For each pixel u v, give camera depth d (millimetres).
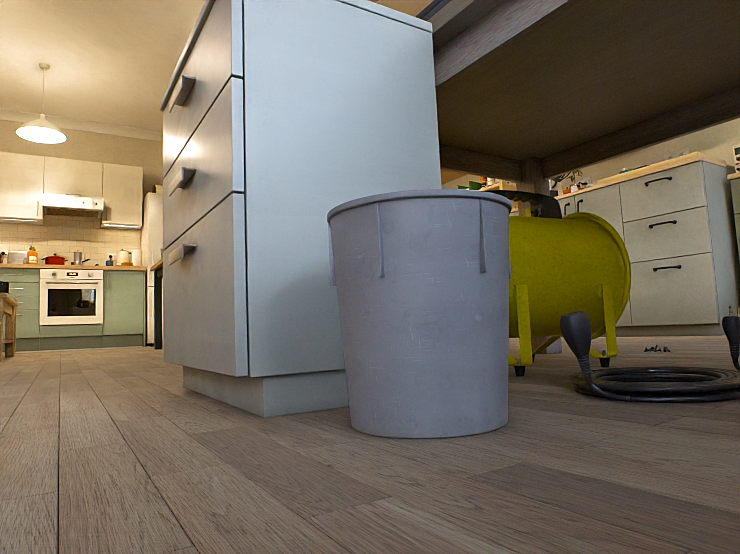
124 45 4495
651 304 2696
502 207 599
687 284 2537
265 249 740
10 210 5322
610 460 429
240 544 292
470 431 552
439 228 551
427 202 551
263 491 389
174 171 1100
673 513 306
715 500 322
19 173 5399
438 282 549
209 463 480
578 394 809
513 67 1171
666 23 1005
